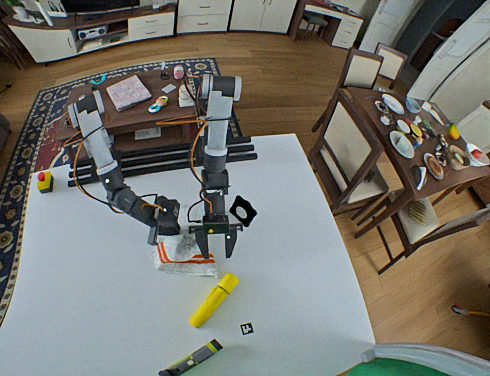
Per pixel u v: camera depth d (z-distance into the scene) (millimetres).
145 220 654
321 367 640
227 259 801
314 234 893
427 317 1492
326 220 931
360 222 1811
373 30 3202
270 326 707
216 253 806
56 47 2215
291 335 697
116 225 792
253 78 2597
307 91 2638
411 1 2754
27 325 543
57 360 515
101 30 2307
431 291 1621
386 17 2945
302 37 3508
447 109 2763
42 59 2264
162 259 726
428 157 1253
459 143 1552
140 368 560
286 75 2741
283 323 716
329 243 883
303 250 856
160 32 2690
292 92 2575
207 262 771
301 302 759
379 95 1543
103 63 2482
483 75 2287
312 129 2282
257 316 719
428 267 1743
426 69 2431
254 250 831
